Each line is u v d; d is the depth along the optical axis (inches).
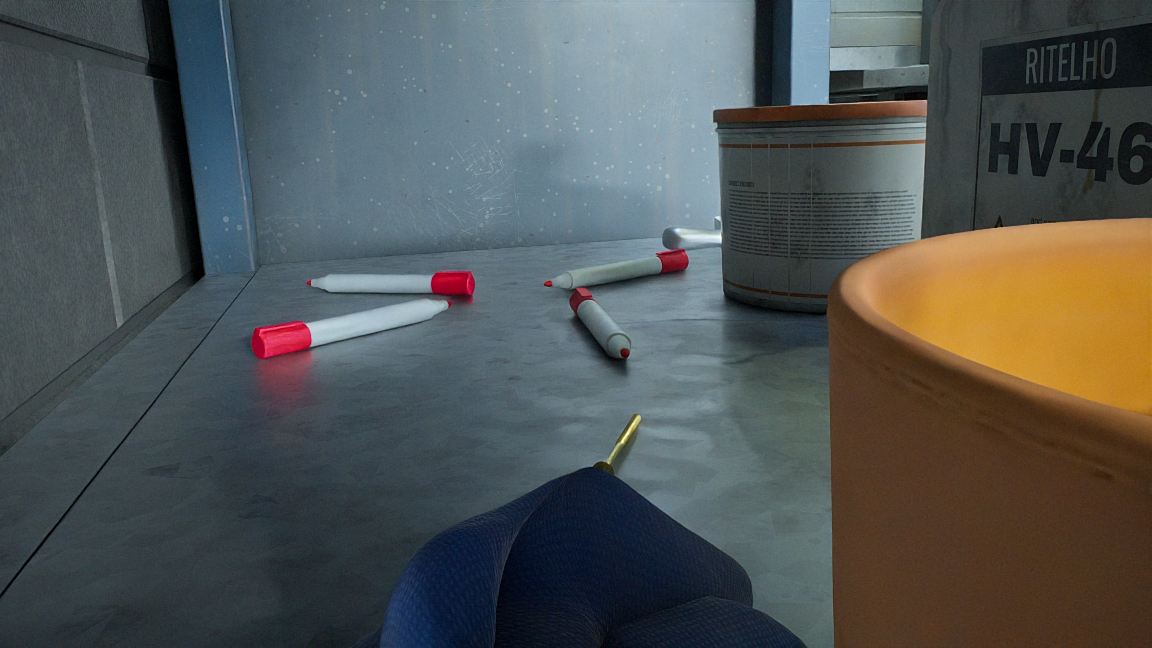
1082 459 2.12
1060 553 2.23
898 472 2.87
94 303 22.94
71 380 21.40
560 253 34.15
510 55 35.37
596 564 7.68
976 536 2.50
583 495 7.82
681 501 11.69
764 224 22.43
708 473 12.57
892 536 2.96
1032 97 14.00
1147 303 5.51
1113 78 12.27
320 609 9.39
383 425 15.14
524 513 7.20
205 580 10.10
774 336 20.15
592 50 36.06
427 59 34.69
